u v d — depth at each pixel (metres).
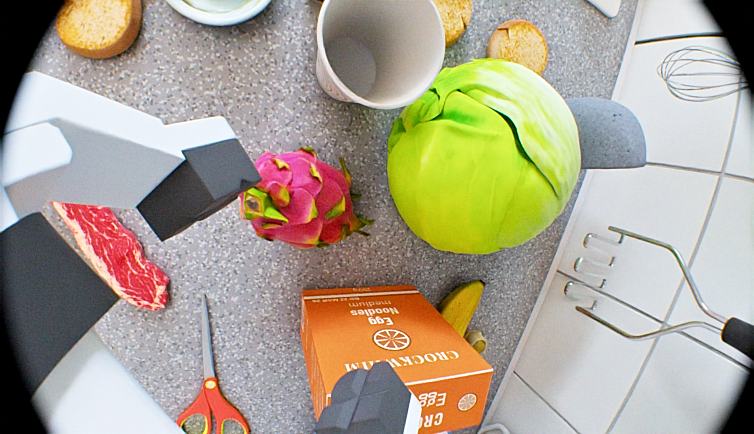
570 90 0.375
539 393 0.411
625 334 0.276
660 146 0.336
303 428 0.381
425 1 0.198
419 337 0.271
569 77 0.370
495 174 0.214
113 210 0.264
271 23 0.266
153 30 0.240
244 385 0.343
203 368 0.324
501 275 0.412
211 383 0.322
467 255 0.388
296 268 0.328
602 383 0.341
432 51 0.216
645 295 0.322
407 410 0.076
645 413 0.292
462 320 0.366
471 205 0.224
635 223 0.348
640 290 0.328
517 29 0.315
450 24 0.293
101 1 0.206
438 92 0.236
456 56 0.323
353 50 0.287
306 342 0.296
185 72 0.256
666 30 0.342
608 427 0.322
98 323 0.281
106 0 0.207
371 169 0.326
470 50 0.325
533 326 0.446
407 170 0.241
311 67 0.285
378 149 0.323
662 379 0.287
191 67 0.256
